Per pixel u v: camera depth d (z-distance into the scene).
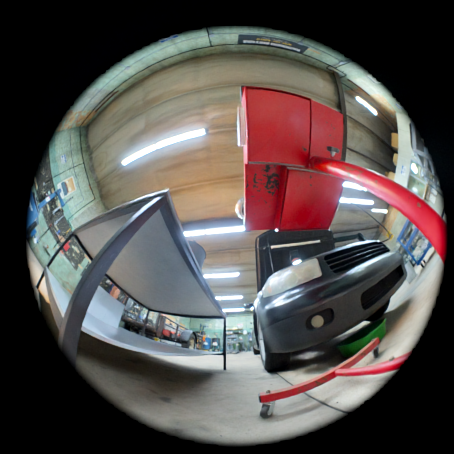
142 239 0.523
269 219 0.641
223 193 2.922
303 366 0.502
